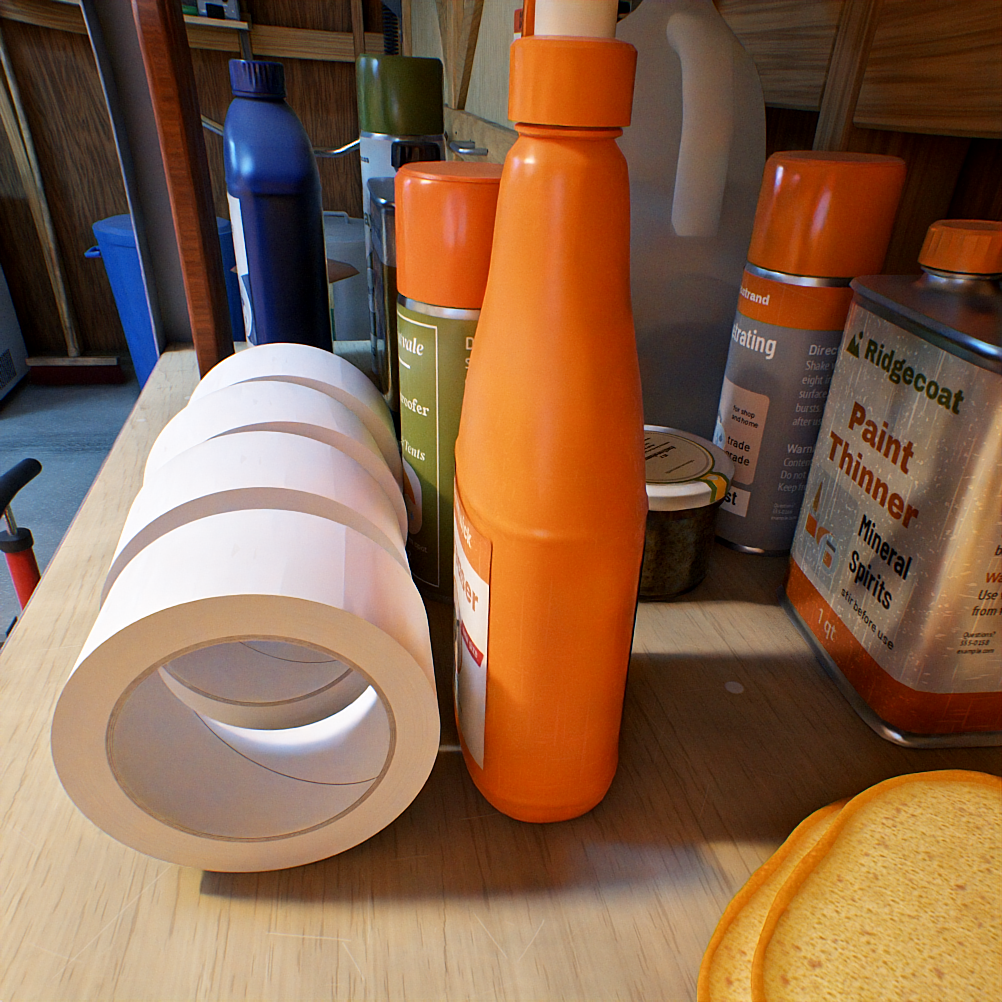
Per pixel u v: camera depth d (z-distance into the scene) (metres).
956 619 0.301
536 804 0.277
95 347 3.540
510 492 0.231
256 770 0.284
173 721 0.278
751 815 0.296
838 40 0.523
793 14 0.572
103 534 0.449
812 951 0.208
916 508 0.303
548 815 0.281
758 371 0.416
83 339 3.516
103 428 2.925
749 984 0.221
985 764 0.325
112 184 3.271
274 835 0.261
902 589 0.314
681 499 0.379
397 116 0.596
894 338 0.315
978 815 0.250
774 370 0.411
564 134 0.212
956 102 0.433
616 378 0.228
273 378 0.369
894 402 0.315
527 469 0.228
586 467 0.227
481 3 1.582
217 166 3.310
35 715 0.327
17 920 0.253
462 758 0.314
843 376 0.352
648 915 0.260
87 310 3.466
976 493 0.279
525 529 0.231
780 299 0.397
